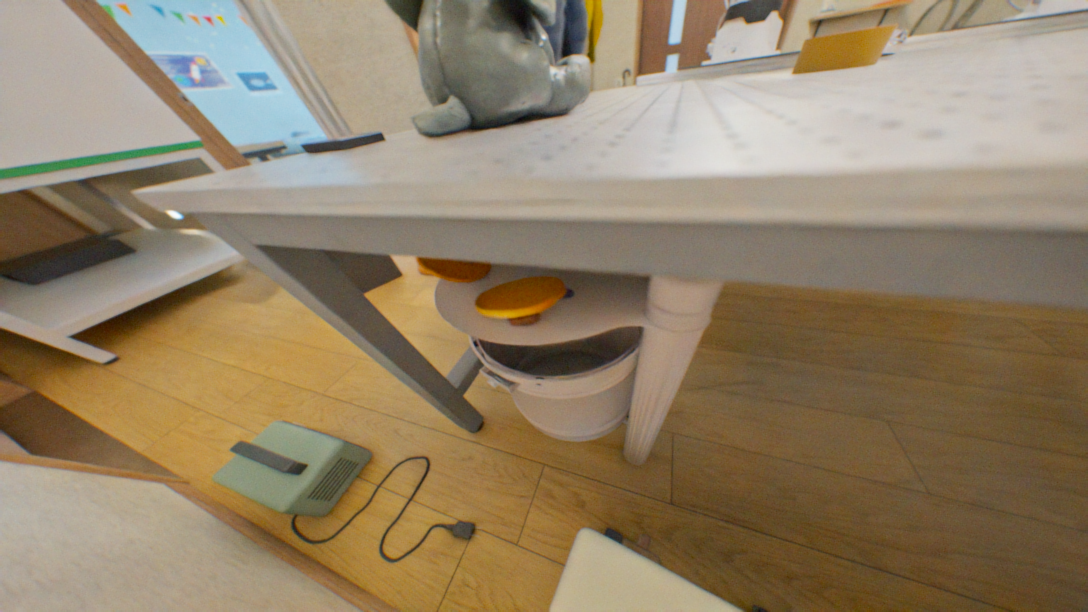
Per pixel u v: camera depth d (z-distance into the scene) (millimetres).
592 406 375
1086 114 90
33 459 489
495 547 509
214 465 700
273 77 3697
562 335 232
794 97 214
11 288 1328
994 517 466
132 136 1052
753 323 870
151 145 1094
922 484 511
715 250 118
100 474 554
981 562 428
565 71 298
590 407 376
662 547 483
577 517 531
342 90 990
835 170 78
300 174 189
